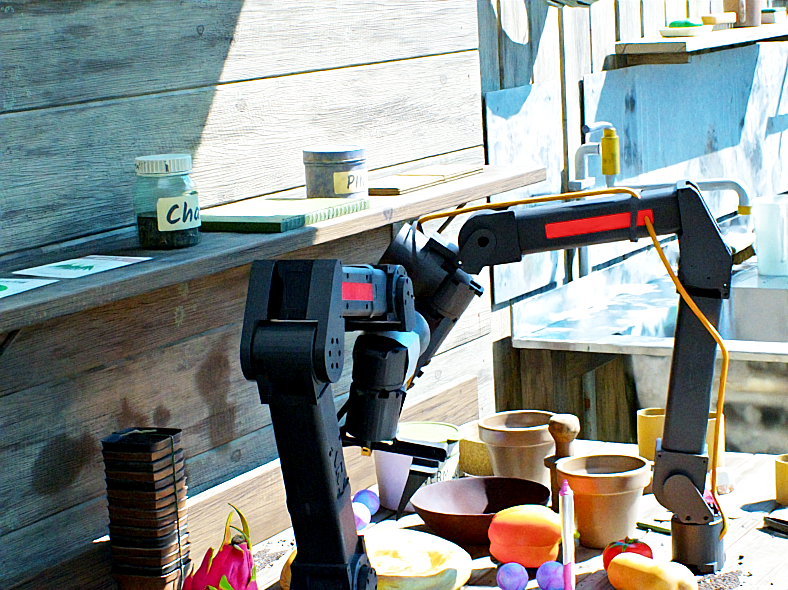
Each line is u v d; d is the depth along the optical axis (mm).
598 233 2203
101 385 2221
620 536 2353
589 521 2348
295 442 1853
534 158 3397
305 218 2266
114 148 2228
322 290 1819
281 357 1808
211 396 2414
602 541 2353
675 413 2225
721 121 4212
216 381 2422
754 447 3207
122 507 2138
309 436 1845
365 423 2083
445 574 2187
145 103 2276
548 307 3394
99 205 2207
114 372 2241
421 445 2111
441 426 2638
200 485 2400
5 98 2062
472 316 3028
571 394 3595
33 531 2126
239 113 2447
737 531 2408
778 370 3156
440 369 2942
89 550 2161
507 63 3311
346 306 1905
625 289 3694
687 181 2225
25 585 2066
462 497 2518
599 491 2322
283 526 2507
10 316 1791
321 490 1871
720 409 2230
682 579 2089
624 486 2324
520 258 2216
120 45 2231
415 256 2230
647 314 3457
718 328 2205
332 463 1866
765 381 3171
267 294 1834
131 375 2270
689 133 4047
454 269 2247
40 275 1978
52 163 2133
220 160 2414
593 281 3561
